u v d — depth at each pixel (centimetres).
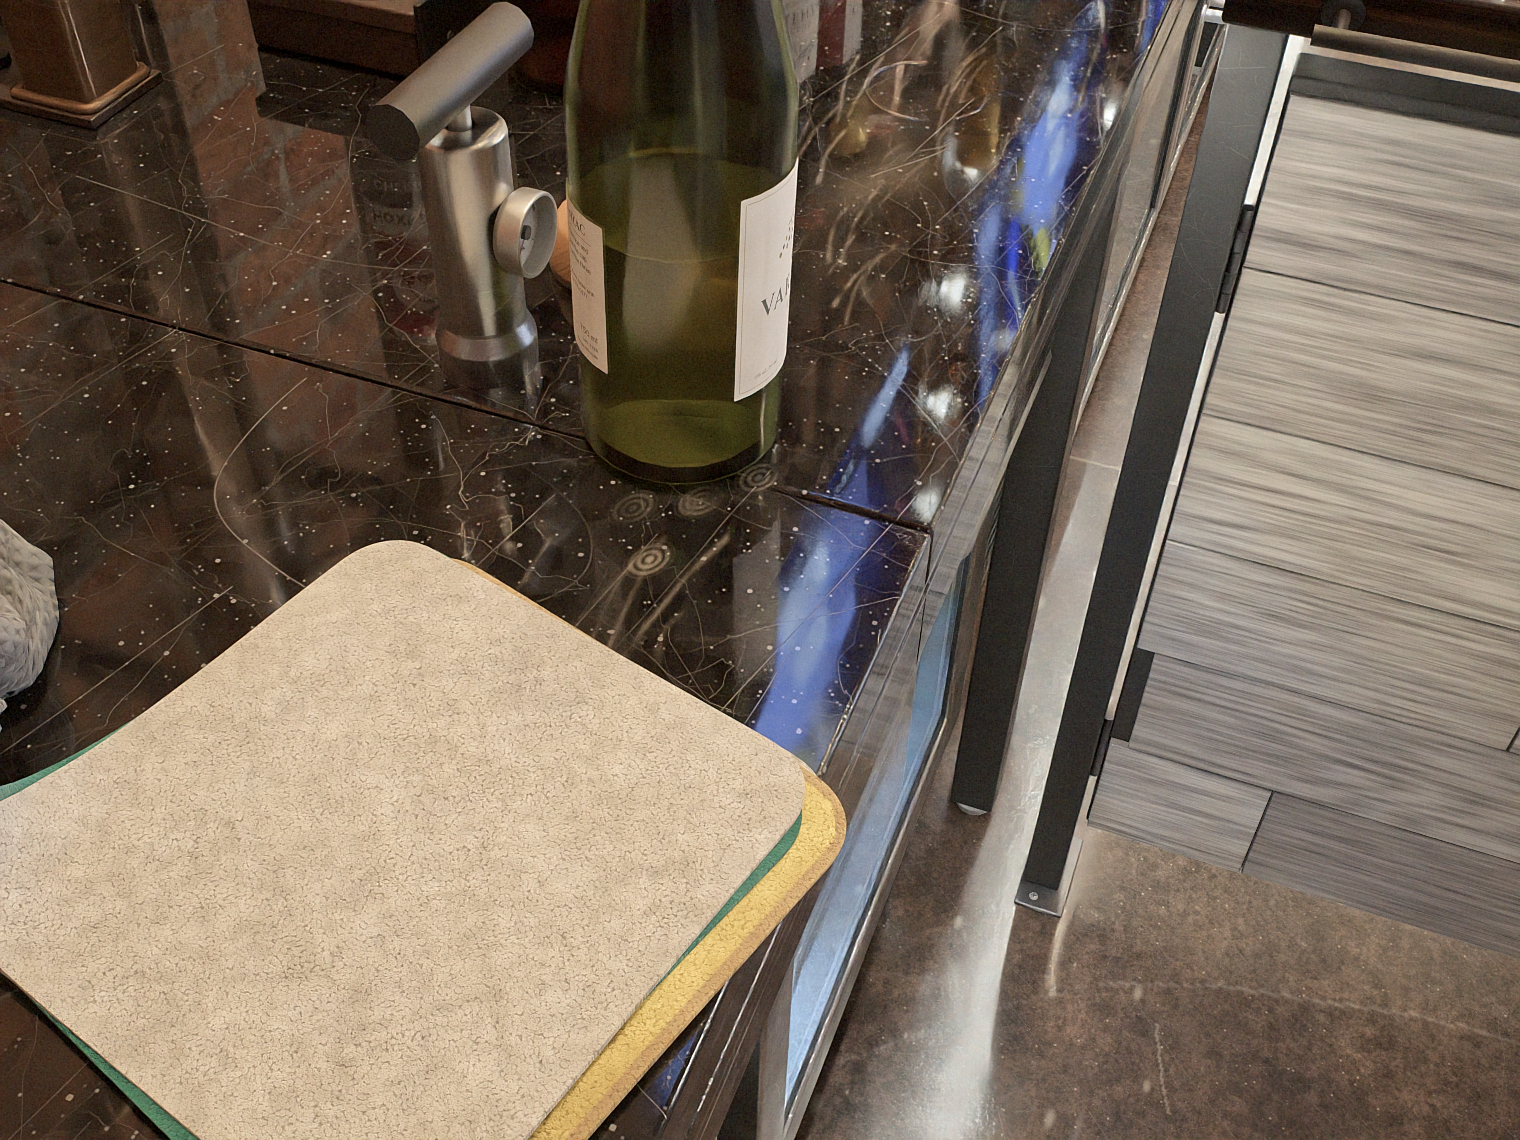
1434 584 128.7
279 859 45.3
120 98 77.7
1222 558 134.9
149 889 44.5
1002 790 182.6
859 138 77.6
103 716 50.3
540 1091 40.4
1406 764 143.0
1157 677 147.2
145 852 45.4
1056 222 72.5
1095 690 149.1
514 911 44.3
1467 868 149.0
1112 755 156.6
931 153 76.7
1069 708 152.1
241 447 59.9
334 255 69.3
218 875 44.9
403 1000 42.2
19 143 75.6
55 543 55.9
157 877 44.8
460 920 44.0
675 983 43.2
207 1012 41.8
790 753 49.4
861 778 56.8
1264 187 111.5
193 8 86.2
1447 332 113.7
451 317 61.1
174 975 42.6
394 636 51.7
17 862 44.5
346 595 53.0
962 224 72.2
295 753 48.1
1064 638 200.1
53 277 67.6
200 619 53.4
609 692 50.1
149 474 58.7
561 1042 41.4
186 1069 40.6
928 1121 153.4
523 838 46.0
